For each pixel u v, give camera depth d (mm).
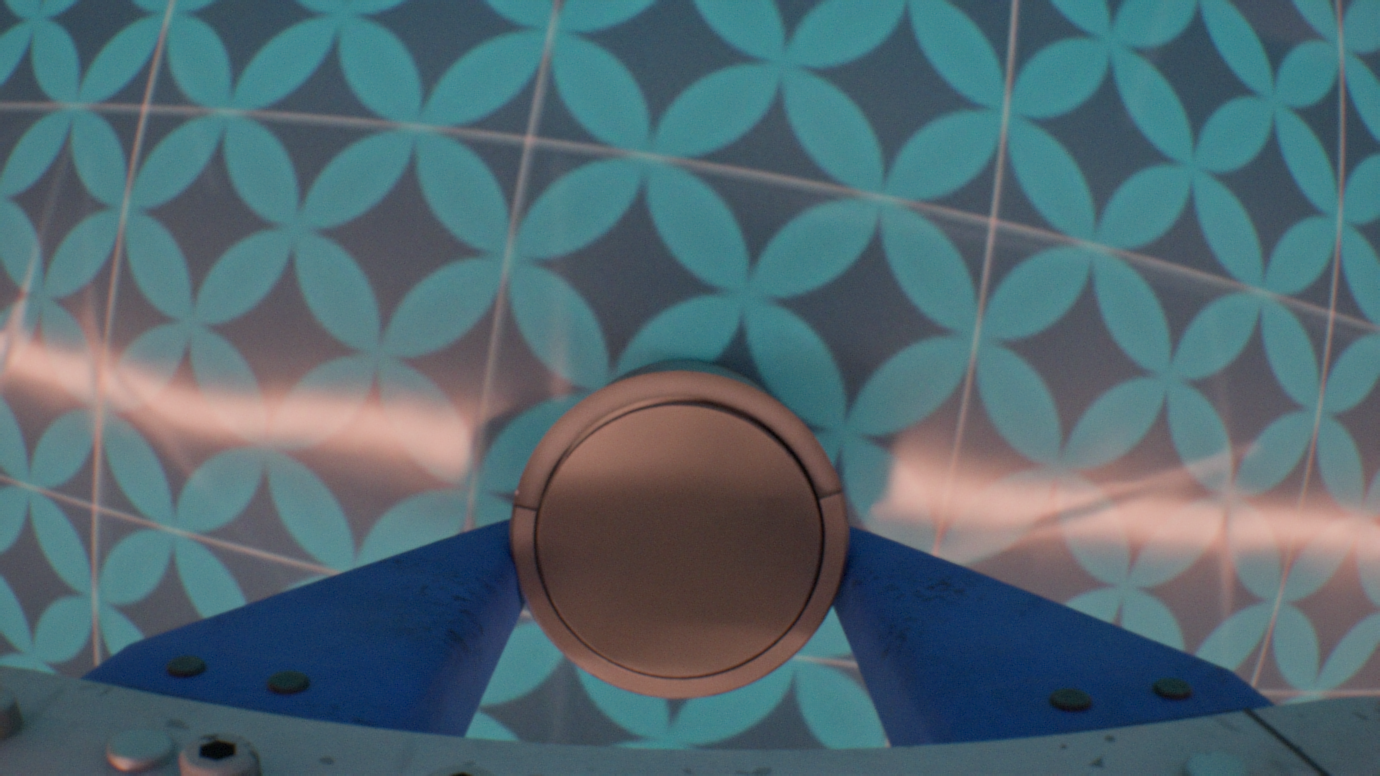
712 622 135
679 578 135
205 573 188
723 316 182
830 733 188
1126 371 182
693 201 181
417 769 60
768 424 135
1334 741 57
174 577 188
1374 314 180
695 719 189
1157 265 180
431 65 179
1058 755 62
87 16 179
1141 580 185
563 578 135
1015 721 78
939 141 179
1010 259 181
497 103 180
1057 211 180
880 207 180
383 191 181
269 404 185
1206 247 180
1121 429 183
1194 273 180
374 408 185
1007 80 178
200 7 179
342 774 58
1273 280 180
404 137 181
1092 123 178
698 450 133
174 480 187
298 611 102
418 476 186
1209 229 179
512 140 180
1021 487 184
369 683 84
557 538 135
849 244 181
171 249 183
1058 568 185
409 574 122
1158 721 74
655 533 134
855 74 179
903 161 180
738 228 181
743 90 179
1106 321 181
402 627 100
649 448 133
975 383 183
